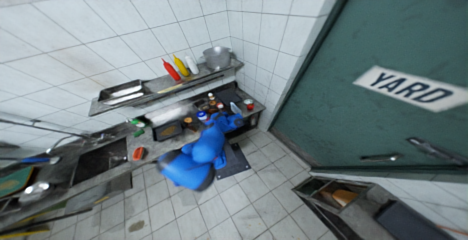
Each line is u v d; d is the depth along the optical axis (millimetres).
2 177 1096
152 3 660
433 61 376
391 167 682
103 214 1470
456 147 448
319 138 1062
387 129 594
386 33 415
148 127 1294
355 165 916
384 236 588
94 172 1167
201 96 1461
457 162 458
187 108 1424
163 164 352
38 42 593
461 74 352
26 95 733
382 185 713
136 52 809
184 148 690
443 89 392
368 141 712
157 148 1103
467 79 349
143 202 1505
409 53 402
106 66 797
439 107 422
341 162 1025
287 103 1120
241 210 1337
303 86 846
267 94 1125
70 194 921
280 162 1626
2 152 882
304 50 607
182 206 1428
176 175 348
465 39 318
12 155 1000
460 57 338
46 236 1393
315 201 903
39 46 604
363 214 647
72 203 1317
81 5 562
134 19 679
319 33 544
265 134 1940
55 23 570
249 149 1803
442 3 313
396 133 574
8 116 776
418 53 388
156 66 944
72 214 1346
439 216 561
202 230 1266
